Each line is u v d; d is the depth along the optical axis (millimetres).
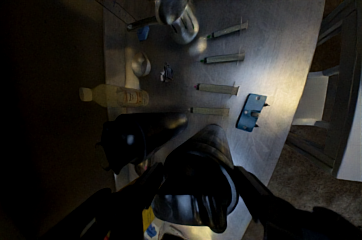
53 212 275
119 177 478
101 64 336
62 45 241
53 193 273
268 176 223
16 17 161
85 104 317
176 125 219
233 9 201
